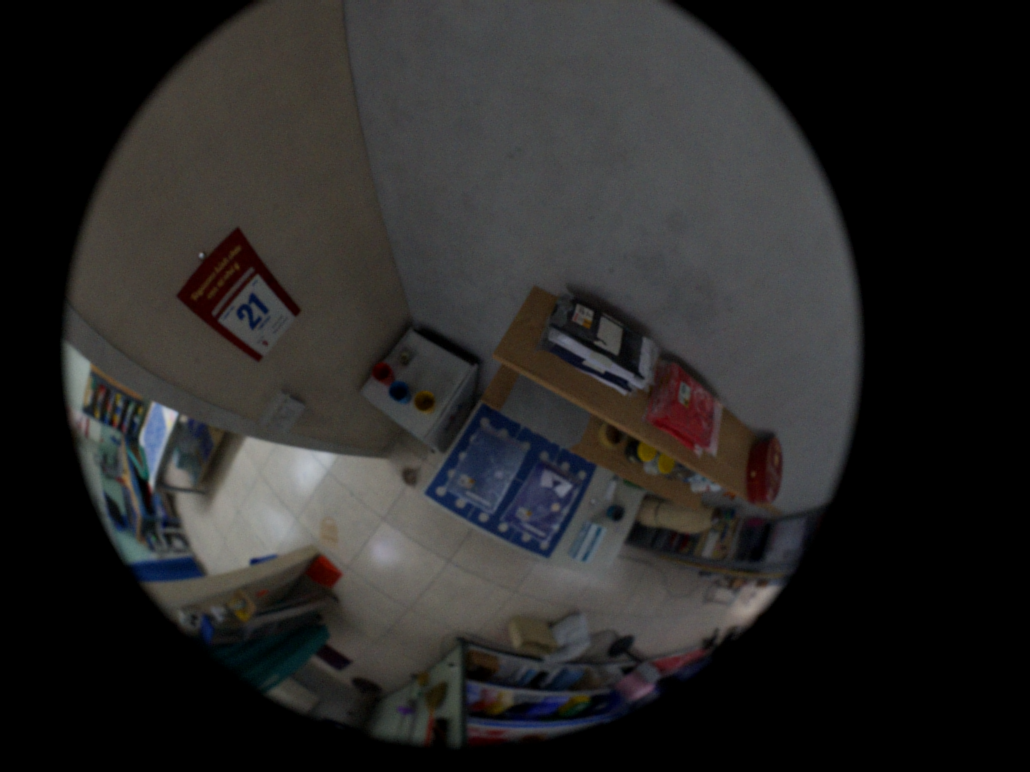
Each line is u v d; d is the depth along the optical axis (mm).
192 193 146
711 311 263
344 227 493
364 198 492
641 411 364
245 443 1613
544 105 201
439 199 446
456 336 941
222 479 1381
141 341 138
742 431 308
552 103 193
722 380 321
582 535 773
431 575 1234
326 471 1591
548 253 415
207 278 244
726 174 113
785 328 140
